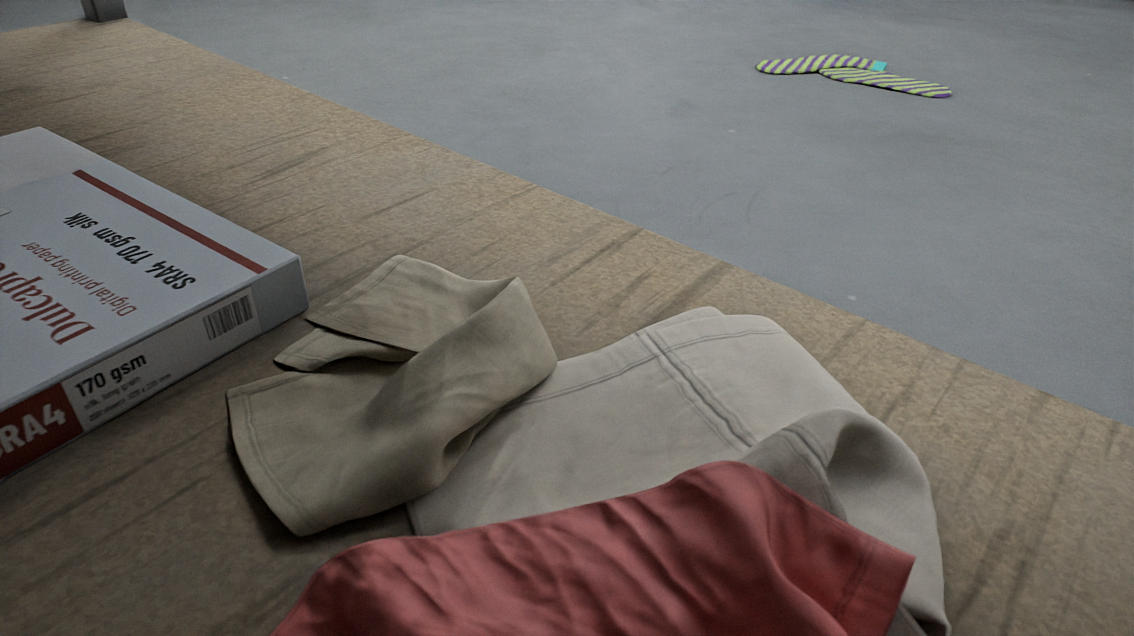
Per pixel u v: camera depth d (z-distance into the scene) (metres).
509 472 0.352
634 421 0.397
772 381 0.409
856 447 0.346
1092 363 0.815
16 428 0.350
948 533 0.349
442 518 0.335
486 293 0.471
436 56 1.607
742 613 0.265
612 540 0.296
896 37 1.851
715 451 0.366
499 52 1.644
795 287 0.918
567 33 1.783
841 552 0.294
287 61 1.547
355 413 0.390
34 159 0.548
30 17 1.741
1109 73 1.670
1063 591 0.326
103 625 0.298
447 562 0.292
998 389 0.435
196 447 0.377
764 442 0.325
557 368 0.433
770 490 0.304
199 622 0.301
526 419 0.397
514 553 0.296
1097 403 0.762
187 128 0.701
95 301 0.407
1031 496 0.369
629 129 1.311
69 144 0.571
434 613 0.272
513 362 0.388
